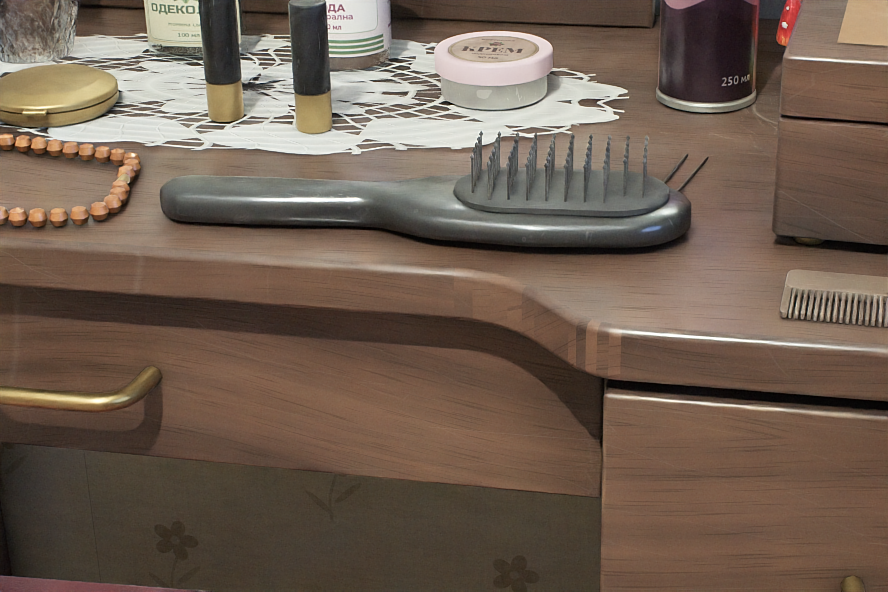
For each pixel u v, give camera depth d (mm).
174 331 771
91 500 1317
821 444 660
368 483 1257
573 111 879
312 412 774
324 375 765
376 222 740
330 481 1263
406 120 871
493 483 770
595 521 1229
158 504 1305
